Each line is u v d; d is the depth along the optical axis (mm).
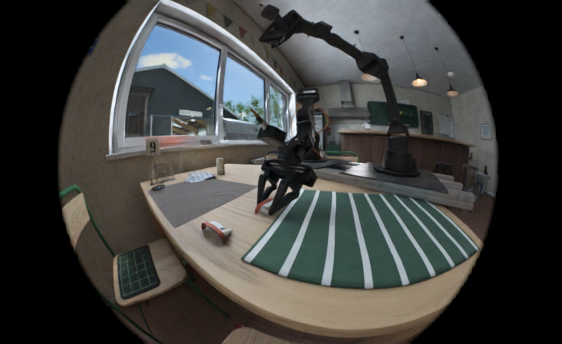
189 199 316
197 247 146
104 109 194
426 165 1124
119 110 347
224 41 1013
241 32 1025
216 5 569
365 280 81
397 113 320
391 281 64
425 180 225
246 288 93
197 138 1010
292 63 2535
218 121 1215
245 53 1335
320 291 86
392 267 81
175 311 245
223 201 319
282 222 224
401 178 283
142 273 182
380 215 200
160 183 453
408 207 194
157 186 377
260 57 1486
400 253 95
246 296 83
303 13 1014
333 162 669
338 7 755
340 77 2986
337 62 2276
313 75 3081
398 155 326
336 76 2968
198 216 234
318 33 270
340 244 152
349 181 425
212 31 792
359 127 3389
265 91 2092
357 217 213
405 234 124
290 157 281
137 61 338
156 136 661
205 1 437
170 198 307
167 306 249
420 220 136
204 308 357
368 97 3073
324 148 3396
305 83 3644
